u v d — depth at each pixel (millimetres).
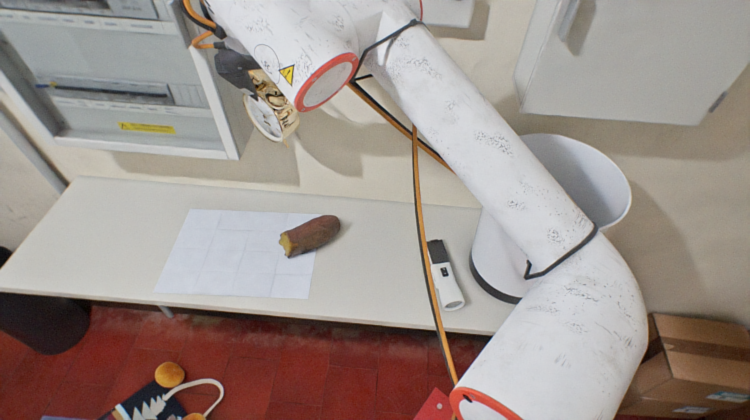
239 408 1485
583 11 550
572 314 355
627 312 360
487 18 676
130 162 1024
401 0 420
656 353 1299
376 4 401
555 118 817
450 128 408
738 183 910
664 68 603
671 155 865
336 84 409
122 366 1569
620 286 377
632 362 349
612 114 670
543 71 622
